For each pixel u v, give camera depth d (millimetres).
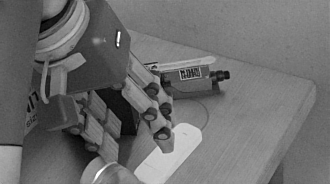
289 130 806
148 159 776
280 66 1202
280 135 797
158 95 678
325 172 1323
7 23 472
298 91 844
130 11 1296
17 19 479
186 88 844
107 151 705
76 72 596
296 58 1172
